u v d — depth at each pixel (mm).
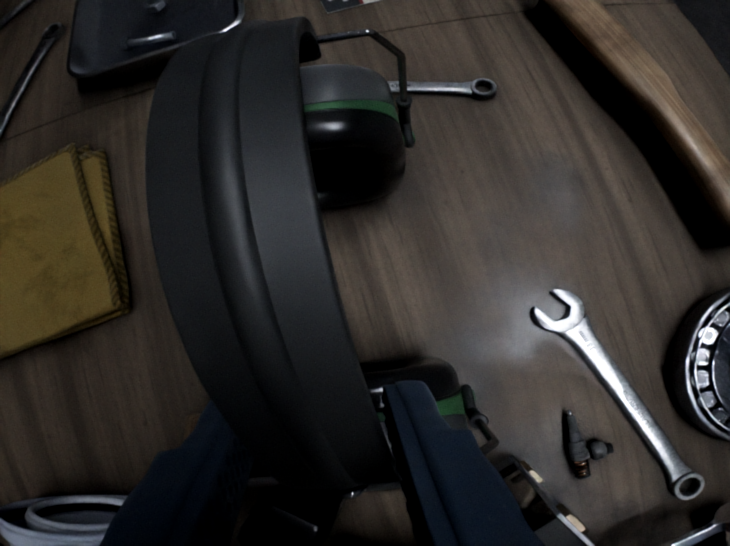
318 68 198
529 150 295
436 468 78
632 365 265
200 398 283
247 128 83
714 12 1276
